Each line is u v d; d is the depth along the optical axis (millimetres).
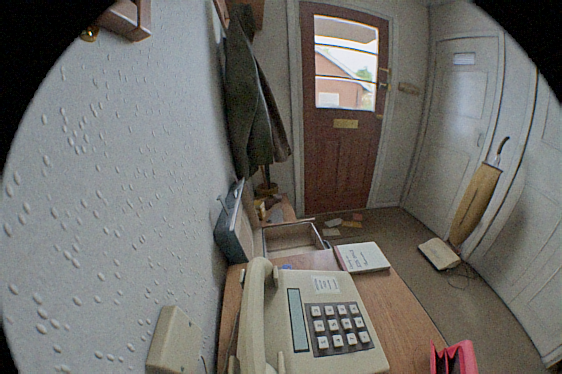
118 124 97
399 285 314
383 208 2010
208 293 285
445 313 889
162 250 173
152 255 154
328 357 187
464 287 1013
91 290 75
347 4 603
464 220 989
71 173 58
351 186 1773
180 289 199
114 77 71
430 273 1161
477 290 969
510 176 663
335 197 1824
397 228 1657
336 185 1730
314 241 836
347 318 235
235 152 654
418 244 1441
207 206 343
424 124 1315
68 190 58
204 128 346
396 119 1336
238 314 286
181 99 219
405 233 1583
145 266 140
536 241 542
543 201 448
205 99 346
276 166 1487
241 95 507
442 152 1236
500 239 848
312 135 1360
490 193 747
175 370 123
